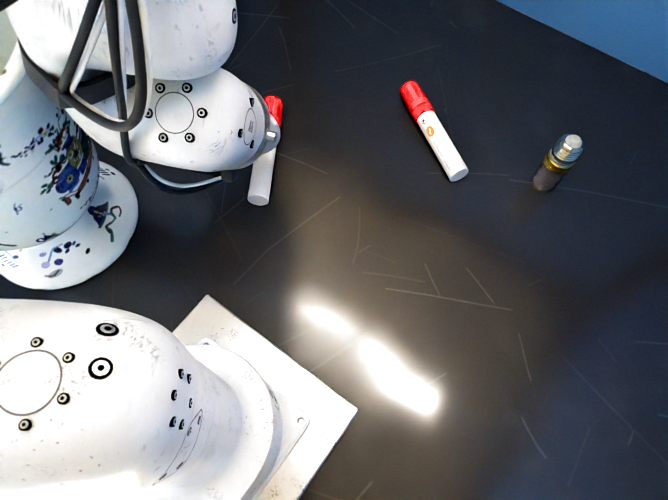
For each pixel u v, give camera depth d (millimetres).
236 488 339
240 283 496
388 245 518
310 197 540
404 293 495
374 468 427
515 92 610
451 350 472
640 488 424
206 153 325
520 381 460
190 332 460
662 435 443
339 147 570
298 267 505
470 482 423
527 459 432
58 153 375
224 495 337
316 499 416
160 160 339
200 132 317
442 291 497
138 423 176
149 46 198
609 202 545
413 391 455
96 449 169
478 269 508
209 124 317
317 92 604
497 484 423
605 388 459
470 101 603
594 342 478
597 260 515
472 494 419
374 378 459
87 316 189
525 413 448
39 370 167
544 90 612
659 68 614
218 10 254
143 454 183
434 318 485
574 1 615
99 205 503
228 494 337
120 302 485
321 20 657
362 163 561
